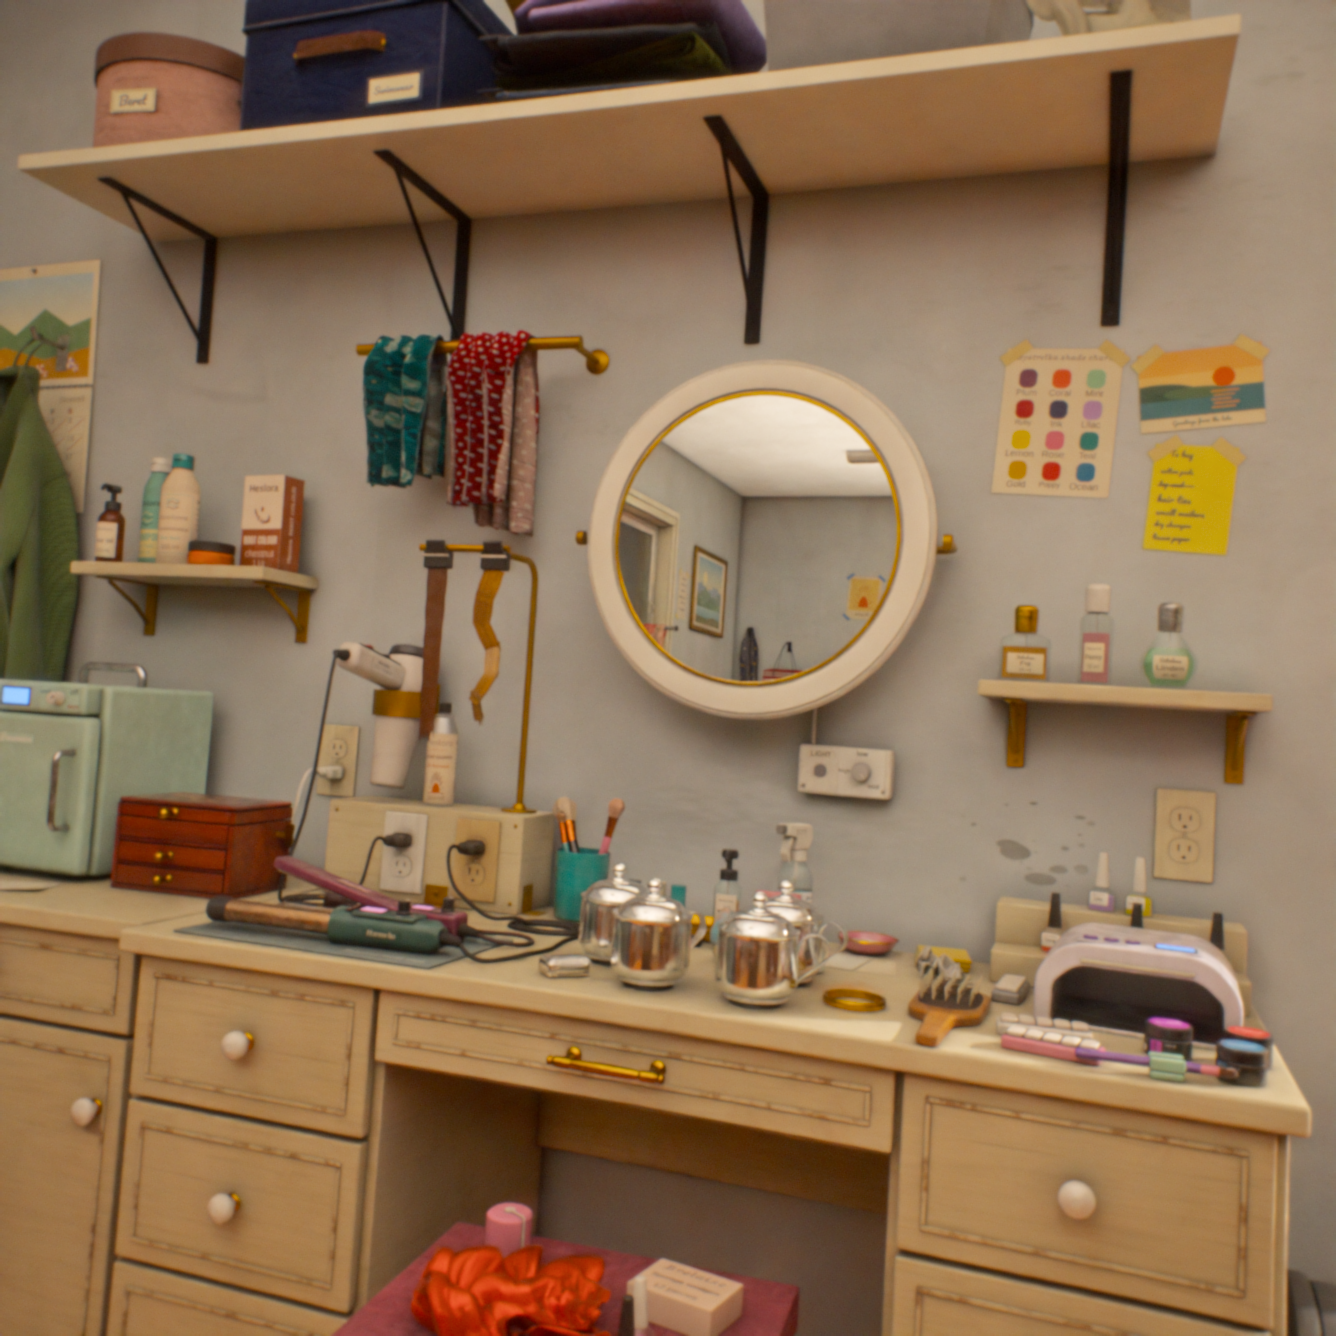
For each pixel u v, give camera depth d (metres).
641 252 1.923
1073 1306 1.158
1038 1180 1.175
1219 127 1.579
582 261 1.956
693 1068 1.293
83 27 2.328
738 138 1.686
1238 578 1.613
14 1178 1.641
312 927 1.501
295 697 2.085
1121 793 1.643
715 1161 1.751
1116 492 1.669
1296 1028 1.560
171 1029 1.514
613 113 1.639
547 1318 1.205
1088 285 1.698
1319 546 1.584
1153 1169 1.143
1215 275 1.645
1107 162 1.692
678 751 1.852
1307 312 1.605
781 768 1.798
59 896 1.732
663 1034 1.306
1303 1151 1.549
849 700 1.770
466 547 1.740
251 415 2.150
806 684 1.670
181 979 1.511
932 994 1.332
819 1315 1.733
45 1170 1.625
